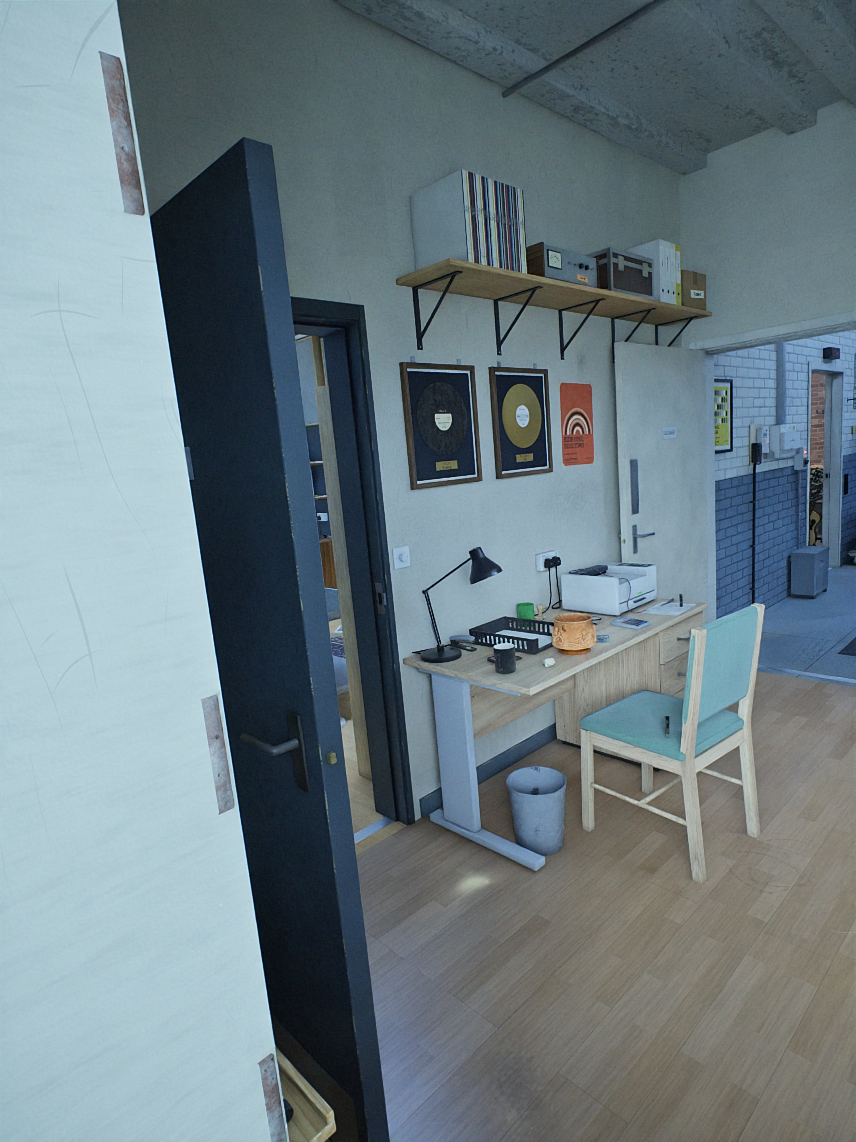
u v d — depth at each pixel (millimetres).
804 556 5907
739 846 2479
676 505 3993
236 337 1157
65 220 285
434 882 2426
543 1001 1860
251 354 1132
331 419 2930
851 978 1846
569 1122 1520
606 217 3540
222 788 353
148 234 309
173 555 327
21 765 287
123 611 313
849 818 2594
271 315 1087
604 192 3511
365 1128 1374
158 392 317
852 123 3394
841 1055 1623
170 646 330
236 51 2066
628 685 3093
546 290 2873
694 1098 1549
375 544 2617
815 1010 1755
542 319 3221
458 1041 1756
